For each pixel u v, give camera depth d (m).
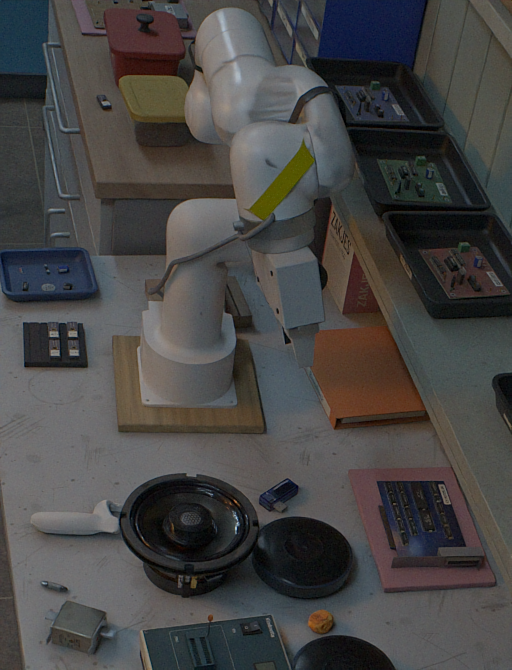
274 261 1.298
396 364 1.940
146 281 1.940
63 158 2.428
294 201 1.288
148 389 1.774
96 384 1.787
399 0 1.875
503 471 1.342
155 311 1.784
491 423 1.392
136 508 1.539
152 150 2.019
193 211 1.609
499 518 1.290
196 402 1.772
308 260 1.296
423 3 1.891
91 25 2.260
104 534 1.598
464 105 1.805
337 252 2.016
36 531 1.575
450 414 1.387
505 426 1.394
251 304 1.997
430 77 1.910
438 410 1.400
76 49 2.197
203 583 1.553
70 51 2.188
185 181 1.977
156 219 2.007
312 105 1.300
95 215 2.043
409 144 1.758
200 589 1.558
